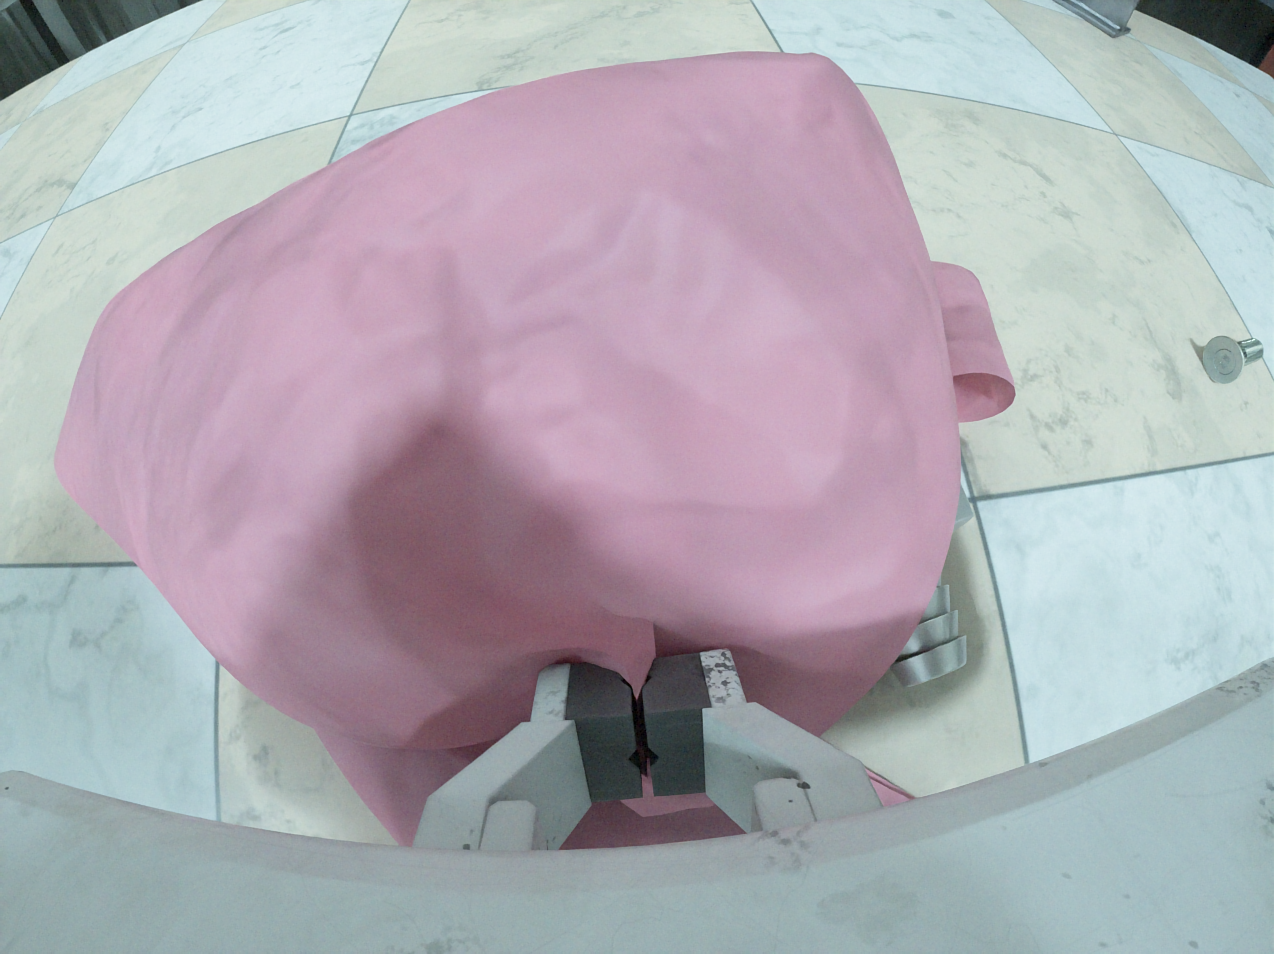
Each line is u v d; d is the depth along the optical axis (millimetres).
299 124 239
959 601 150
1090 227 221
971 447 169
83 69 332
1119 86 305
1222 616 145
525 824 58
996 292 197
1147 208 235
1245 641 141
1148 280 210
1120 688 137
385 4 303
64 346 182
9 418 167
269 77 267
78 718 122
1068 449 170
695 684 86
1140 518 160
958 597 150
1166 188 248
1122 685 138
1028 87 277
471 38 270
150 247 205
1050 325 192
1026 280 201
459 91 244
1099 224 223
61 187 239
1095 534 158
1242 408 183
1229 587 149
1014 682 140
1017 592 150
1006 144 243
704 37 269
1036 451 169
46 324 188
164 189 224
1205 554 155
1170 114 300
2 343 185
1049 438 172
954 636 124
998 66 285
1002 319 191
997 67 285
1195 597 148
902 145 233
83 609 137
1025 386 180
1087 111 275
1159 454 171
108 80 306
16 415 167
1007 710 137
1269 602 146
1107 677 139
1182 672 138
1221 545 156
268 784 123
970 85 268
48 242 215
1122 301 202
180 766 122
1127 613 147
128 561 146
